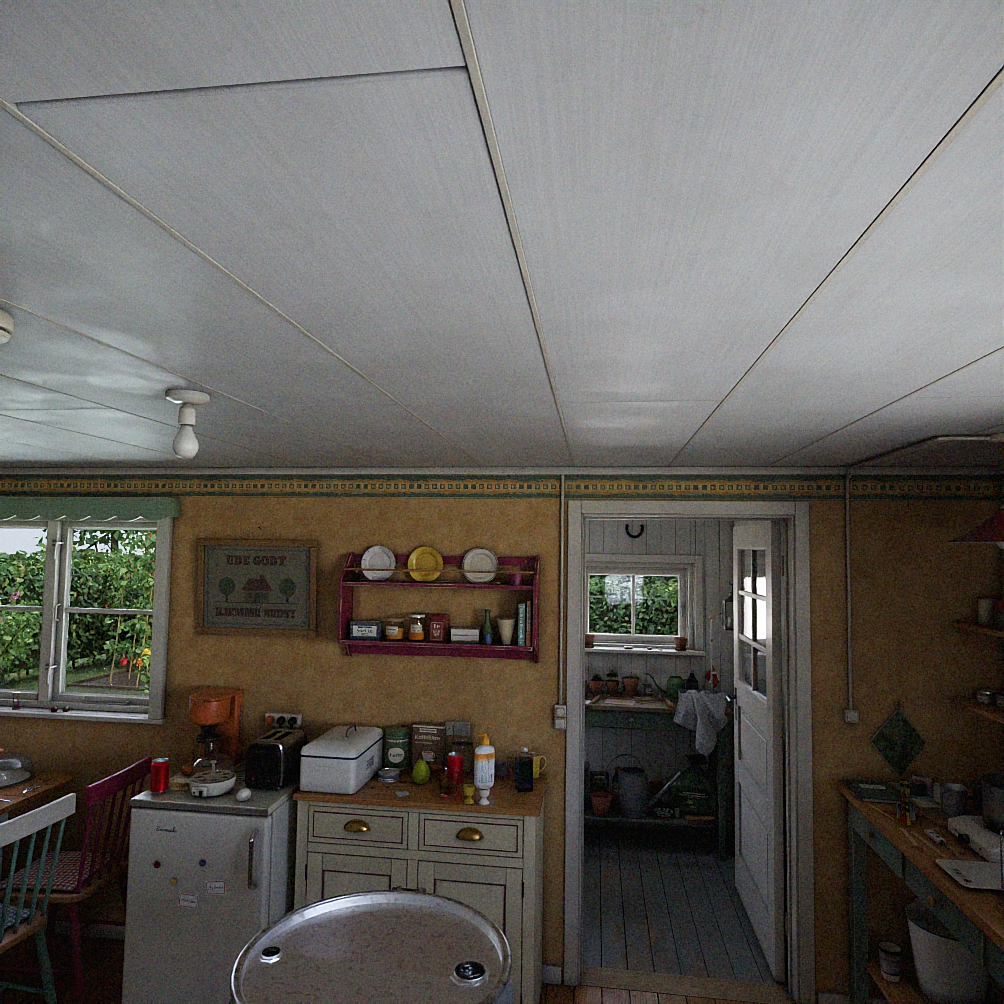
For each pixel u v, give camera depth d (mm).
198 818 2595
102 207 775
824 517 2914
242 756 3196
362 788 2765
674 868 4026
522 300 1042
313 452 2737
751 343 1235
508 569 3083
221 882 2567
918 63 528
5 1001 2764
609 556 4728
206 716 2924
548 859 2978
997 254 858
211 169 693
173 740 3247
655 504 3002
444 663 3095
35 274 971
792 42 509
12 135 641
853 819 2711
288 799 2743
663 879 3888
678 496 3001
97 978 2920
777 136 623
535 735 3019
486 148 650
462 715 3069
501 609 3075
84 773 3298
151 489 3345
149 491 3345
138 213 787
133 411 1956
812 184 703
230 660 3234
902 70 536
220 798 2659
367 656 3145
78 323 1183
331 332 1211
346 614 3087
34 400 1826
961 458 2621
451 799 2659
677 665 4631
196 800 2634
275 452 2754
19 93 580
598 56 526
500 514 3104
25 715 3321
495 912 2576
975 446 2335
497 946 1696
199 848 2587
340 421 2056
